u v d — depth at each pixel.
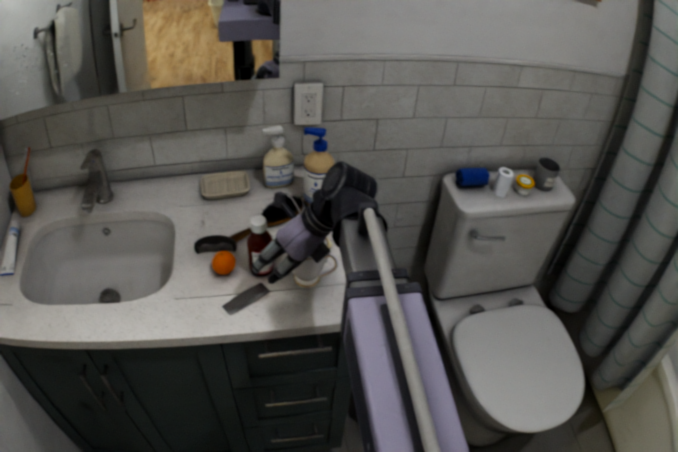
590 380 1.789
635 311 1.410
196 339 0.904
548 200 1.362
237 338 0.924
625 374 1.417
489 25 1.139
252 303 0.971
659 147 1.198
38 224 1.080
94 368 0.955
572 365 1.347
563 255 1.804
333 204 0.746
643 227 1.246
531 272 1.578
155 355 0.966
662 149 1.213
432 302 1.589
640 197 1.343
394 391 0.485
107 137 1.133
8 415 0.787
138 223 1.177
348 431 1.634
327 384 1.158
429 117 1.296
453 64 1.195
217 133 1.203
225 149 1.240
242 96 1.148
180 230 1.108
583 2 1.114
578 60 1.250
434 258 1.541
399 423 0.457
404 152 1.362
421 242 1.633
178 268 1.022
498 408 1.243
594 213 1.477
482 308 1.521
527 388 1.287
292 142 1.268
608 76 1.295
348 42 1.114
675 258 1.090
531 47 1.201
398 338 0.504
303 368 1.098
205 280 1.005
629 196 1.335
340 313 0.969
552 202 1.358
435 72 1.203
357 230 0.683
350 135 1.289
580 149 1.484
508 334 1.432
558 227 1.439
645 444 1.269
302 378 1.115
